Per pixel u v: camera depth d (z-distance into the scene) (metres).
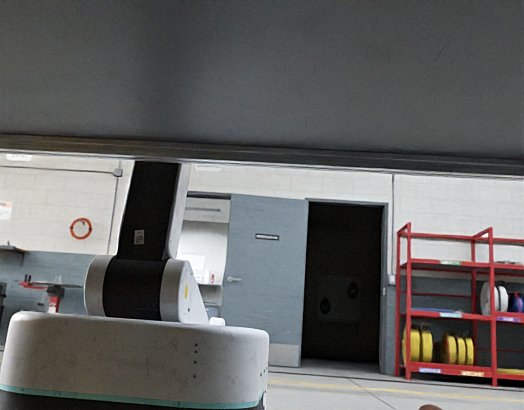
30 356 1.012
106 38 0.751
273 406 2.920
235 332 1.032
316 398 3.463
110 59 0.810
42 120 1.080
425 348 6.130
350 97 0.877
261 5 0.649
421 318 6.757
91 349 1.005
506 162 1.101
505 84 0.797
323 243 12.158
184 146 1.145
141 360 0.995
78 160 7.424
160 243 1.131
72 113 1.032
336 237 12.178
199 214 11.684
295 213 7.033
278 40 0.723
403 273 6.893
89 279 1.090
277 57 0.768
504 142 1.017
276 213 7.008
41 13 0.701
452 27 0.665
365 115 0.942
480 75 0.776
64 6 0.681
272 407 2.877
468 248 6.933
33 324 1.028
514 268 6.207
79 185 7.340
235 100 0.920
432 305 6.788
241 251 6.855
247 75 0.828
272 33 0.708
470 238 6.901
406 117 0.938
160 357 0.994
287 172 7.263
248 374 1.041
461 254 6.919
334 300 11.840
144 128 1.083
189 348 0.995
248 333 1.057
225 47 0.751
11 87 0.935
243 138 1.098
